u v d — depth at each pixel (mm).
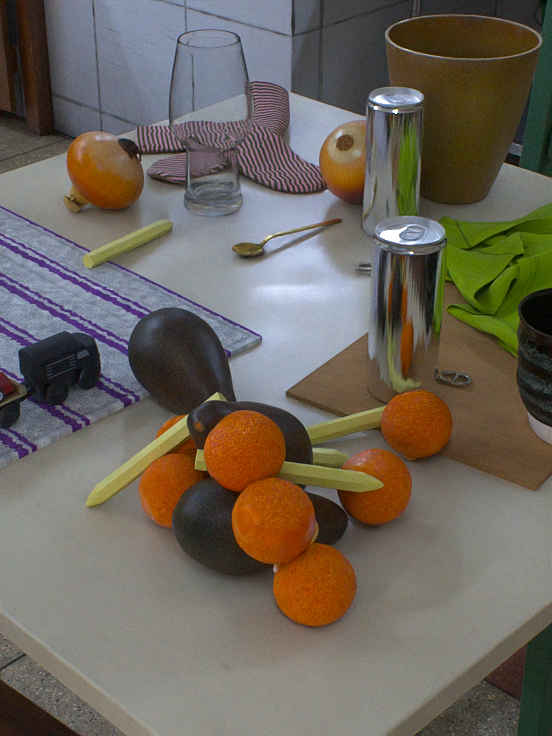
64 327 1110
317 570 781
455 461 953
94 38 3350
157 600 823
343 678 766
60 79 3509
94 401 1012
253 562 816
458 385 1029
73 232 1279
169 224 1275
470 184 1317
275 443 795
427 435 924
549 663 1468
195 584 836
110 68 3350
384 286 960
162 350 981
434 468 945
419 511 902
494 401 1014
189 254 1239
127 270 1201
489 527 887
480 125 1267
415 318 965
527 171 1412
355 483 844
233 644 790
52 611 814
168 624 805
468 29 1353
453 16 1349
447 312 1135
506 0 3436
